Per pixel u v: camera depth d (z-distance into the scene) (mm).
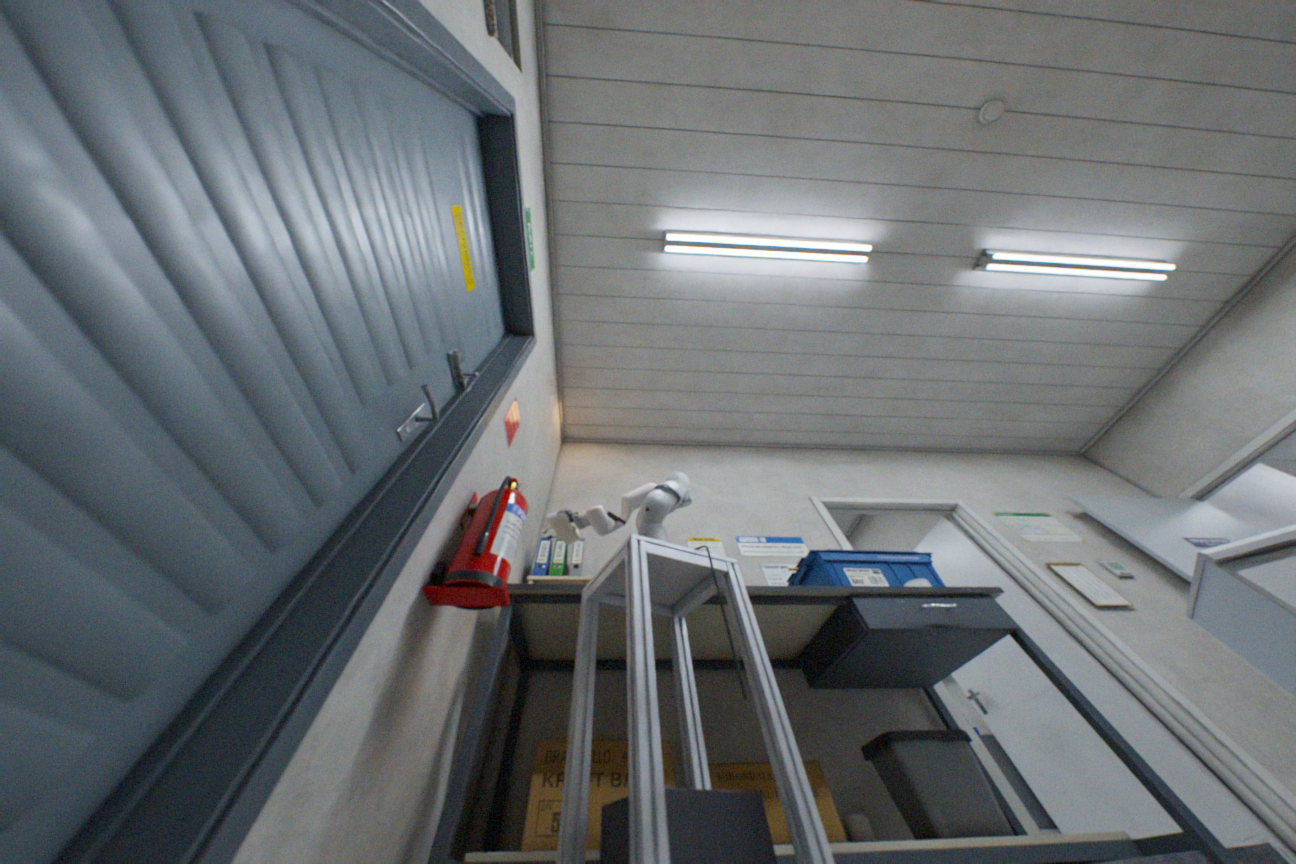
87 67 374
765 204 2304
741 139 2107
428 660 939
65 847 382
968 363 3003
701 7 1790
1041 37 1866
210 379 515
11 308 338
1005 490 3068
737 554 2365
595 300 2644
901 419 3334
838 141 2121
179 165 465
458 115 1259
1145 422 3169
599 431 3351
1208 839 872
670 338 2828
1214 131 2107
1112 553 2515
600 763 1138
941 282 2610
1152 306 2738
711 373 3016
